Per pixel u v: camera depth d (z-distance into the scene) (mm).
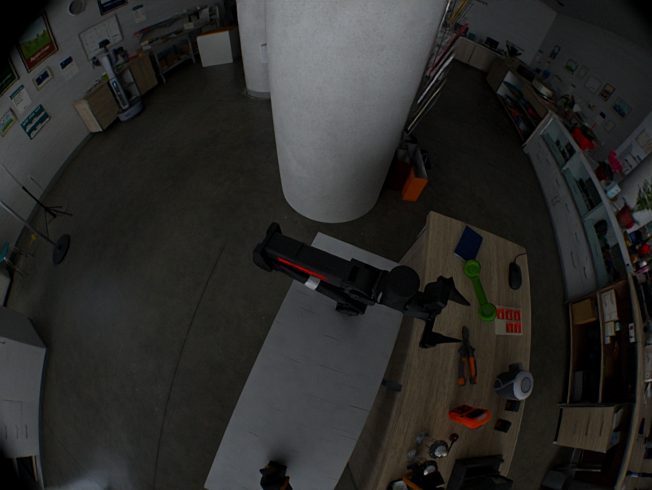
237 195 1899
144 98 2750
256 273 1629
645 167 1189
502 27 4685
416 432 508
